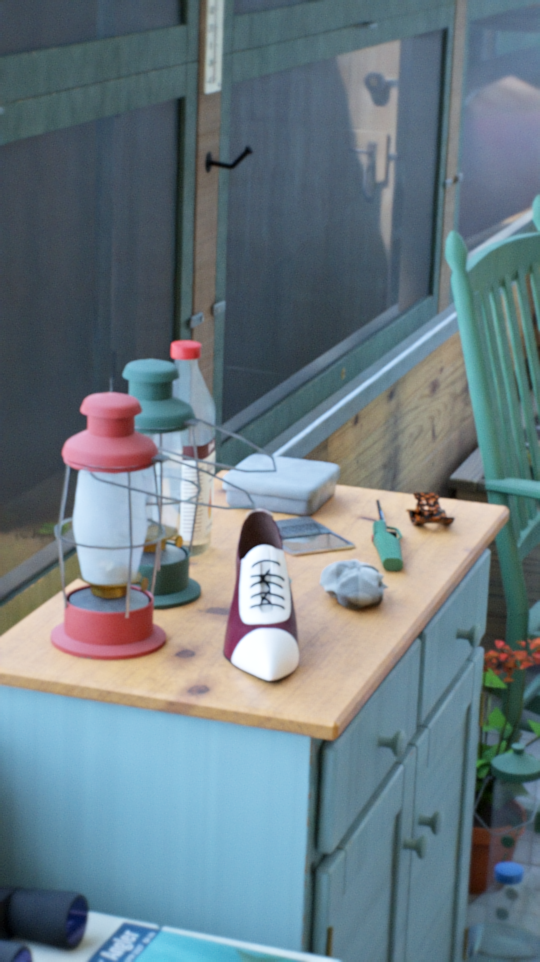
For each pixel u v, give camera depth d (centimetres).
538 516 404.8
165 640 241.7
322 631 247.5
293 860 229.7
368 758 241.9
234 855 231.9
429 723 272.6
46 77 247.7
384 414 414.9
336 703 226.7
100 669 233.6
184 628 246.9
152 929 230.4
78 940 226.4
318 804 230.4
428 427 452.2
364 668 236.7
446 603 273.3
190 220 299.6
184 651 239.8
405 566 271.3
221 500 296.0
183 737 230.1
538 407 411.4
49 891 226.6
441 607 271.4
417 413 441.1
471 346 376.1
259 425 341.7
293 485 289.0
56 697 233.8
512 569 383.3
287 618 236.4
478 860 367.1
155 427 247.3
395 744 243.8
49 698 234.2
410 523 288.9
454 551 277.9
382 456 417.6
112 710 232.0
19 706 235.7
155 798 233.2
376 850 254.5
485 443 379.3
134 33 272.1
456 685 285.6
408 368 416.3
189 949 226.5
